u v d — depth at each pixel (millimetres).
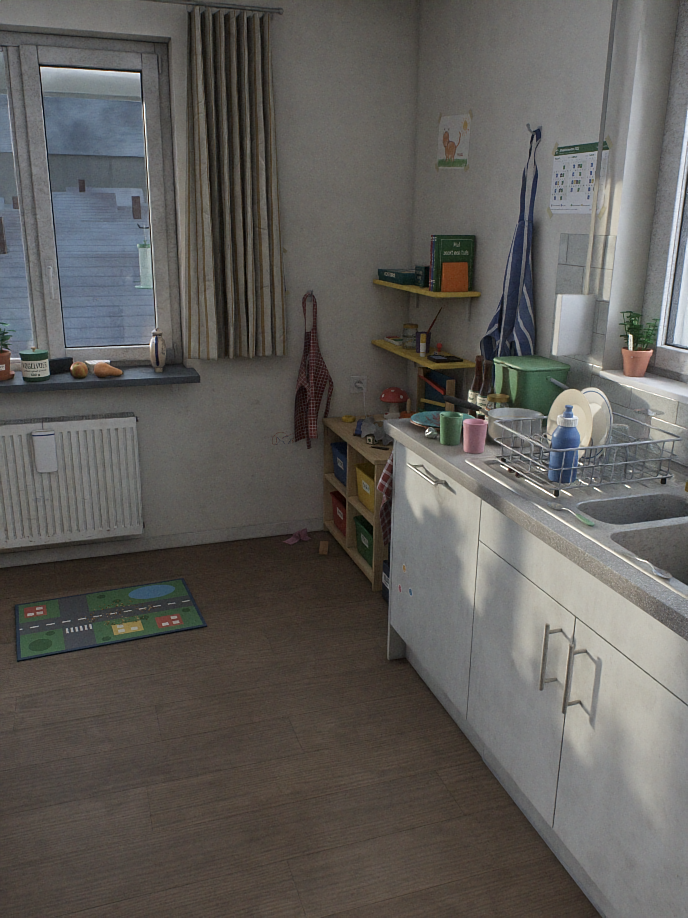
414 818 2140
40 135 3263
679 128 2237
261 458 3870
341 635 3067
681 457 2196
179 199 3411
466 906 1869
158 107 3374
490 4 2946
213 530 3890
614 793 1653
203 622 3138
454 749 2419
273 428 3846
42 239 3376
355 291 3781
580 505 1887
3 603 3286
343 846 2042
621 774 1625
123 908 1853
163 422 3665
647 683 1523
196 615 3192
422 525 2497
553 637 1826
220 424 3755
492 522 2058
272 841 2056
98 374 3365
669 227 2306
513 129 2869
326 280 3721
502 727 2101
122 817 2131
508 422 2317
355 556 3638
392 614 2820
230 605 3292
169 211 3525
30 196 3333
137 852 2015
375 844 2050
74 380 3326
